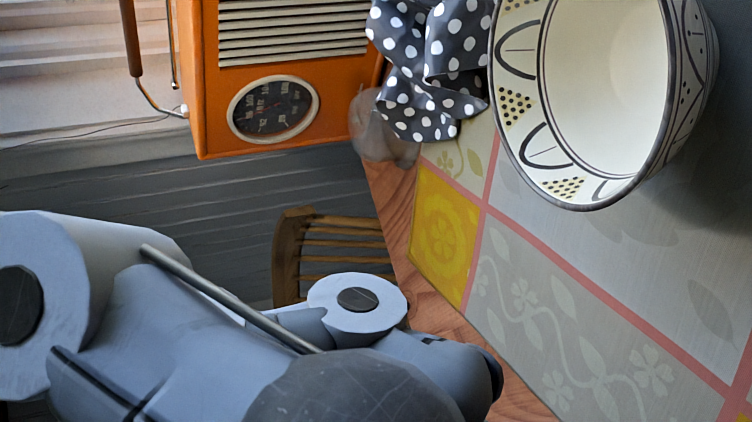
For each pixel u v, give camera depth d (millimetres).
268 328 99
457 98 612
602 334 495
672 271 418
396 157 822
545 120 435
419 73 601
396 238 868
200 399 89
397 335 149
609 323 485
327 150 1188
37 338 96
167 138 954
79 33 887
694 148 386
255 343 98
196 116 766
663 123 303
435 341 149
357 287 162
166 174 1102
